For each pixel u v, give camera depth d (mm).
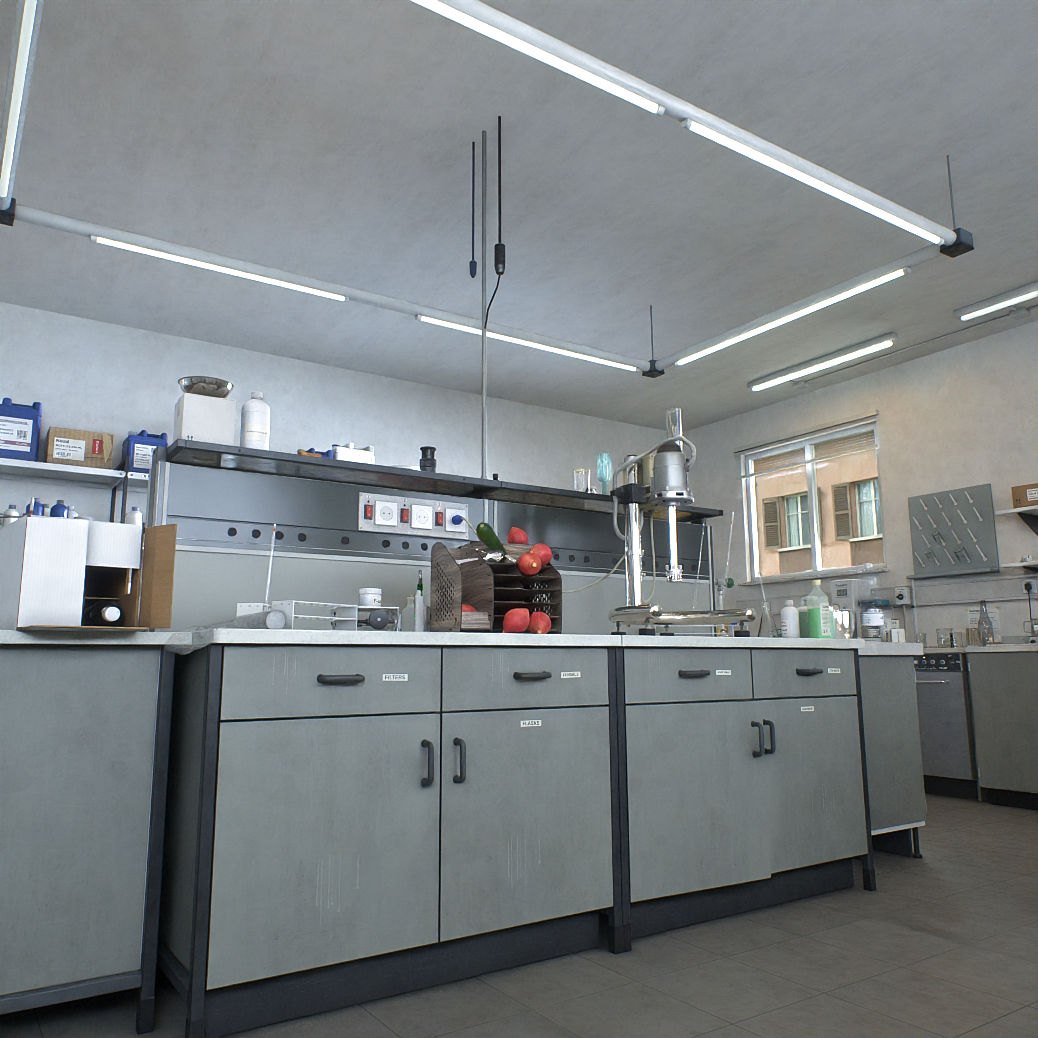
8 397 5228
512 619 2415
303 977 2045
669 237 4536
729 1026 1973
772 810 2904
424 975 2212
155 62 3196
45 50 3130
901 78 3312
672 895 2701
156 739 2065
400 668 2223
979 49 3157
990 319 5653
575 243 4594
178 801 2193
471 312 5484
